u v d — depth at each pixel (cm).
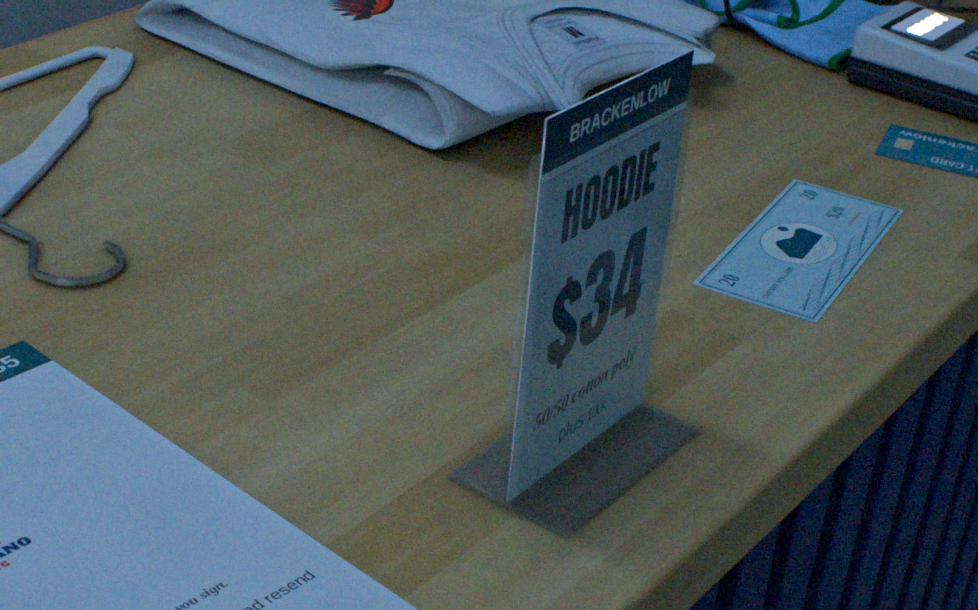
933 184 91.7
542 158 55.2
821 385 72.1
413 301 77.2
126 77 100.5
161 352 72.3
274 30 99.3
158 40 106.4
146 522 61.5
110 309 75.4
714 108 100.0
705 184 90.1
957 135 98.3
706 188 89.7
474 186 88.6
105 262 79.4
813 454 69.1
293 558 60.0
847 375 72.9
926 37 101.1
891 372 74.0
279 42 98.3
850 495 85.0
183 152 91.0
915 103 102.6
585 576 59.8
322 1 103.2
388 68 97.7
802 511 79.2
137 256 80.0
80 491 63.0
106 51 102.7
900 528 97.2
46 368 70.7
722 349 74.5
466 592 58.7
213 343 73.1
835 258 82.9
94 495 62.8
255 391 69.8
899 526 97.1
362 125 95.2
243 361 71.9
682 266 81.4
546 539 61.6
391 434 67.4
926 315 78.1
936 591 112.8
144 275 78.4
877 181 91.6
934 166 93.8
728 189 89.7
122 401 68.7
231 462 65.2
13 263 78.9
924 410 92.8
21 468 64.1
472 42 92.5
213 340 73.3
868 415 73.6
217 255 80.4
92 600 57.4
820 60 106.8
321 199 86.4
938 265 82.8
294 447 66.3
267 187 87.4
